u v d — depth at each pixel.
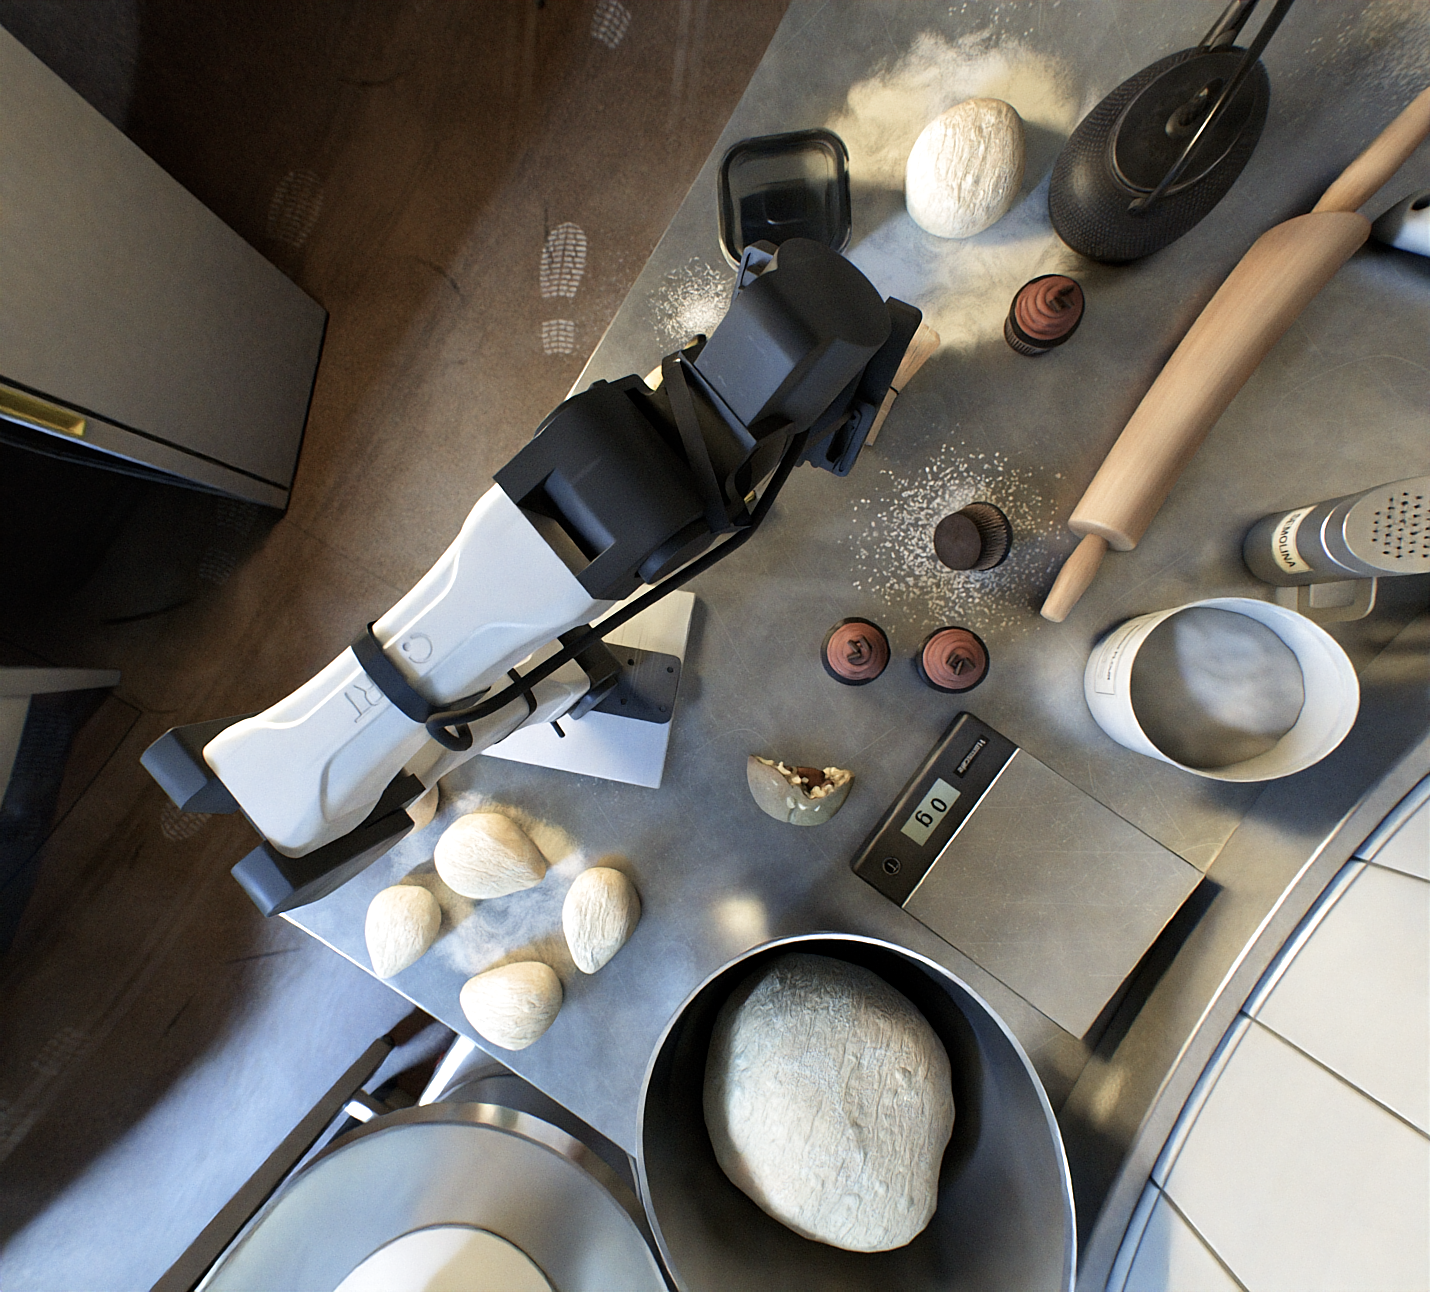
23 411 1.181
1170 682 0.685
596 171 1.719
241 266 1.478
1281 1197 0.598
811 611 0.772
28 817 1.777
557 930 0.784
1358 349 0.744
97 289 1.235
